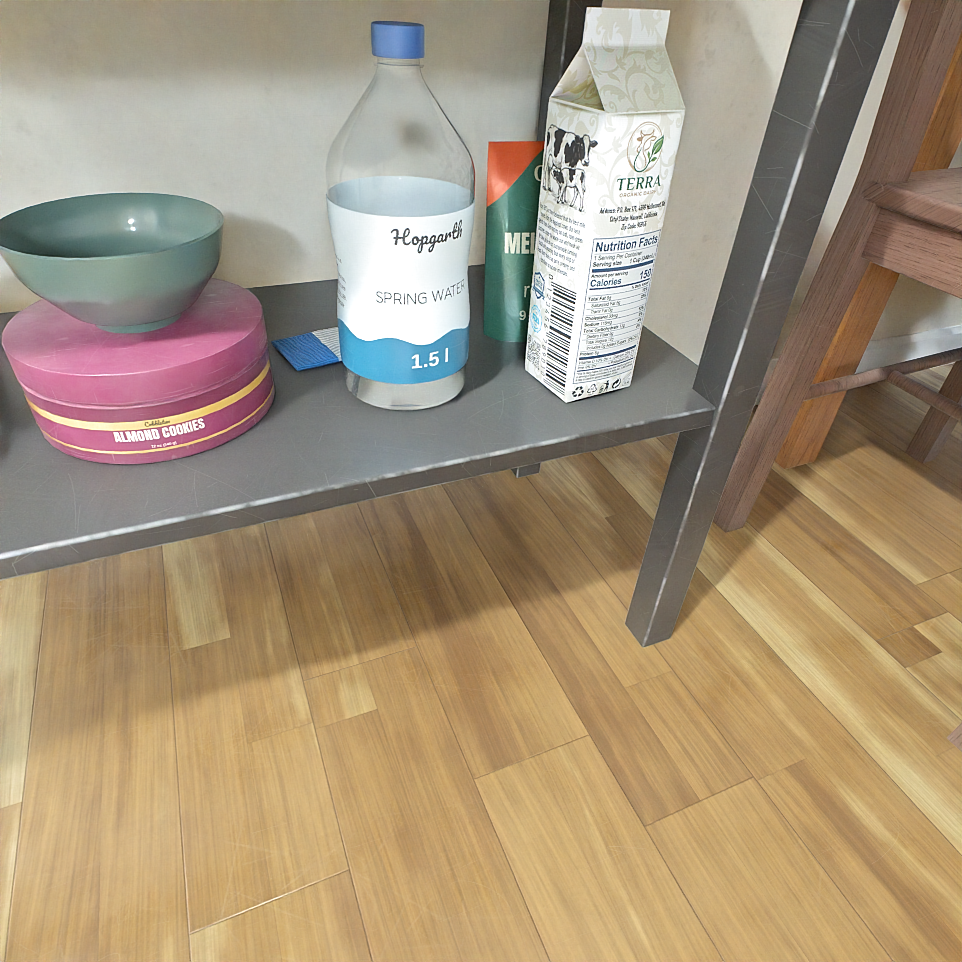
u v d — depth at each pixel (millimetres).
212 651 716
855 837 595
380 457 473
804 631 782
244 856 556
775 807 613
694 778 631
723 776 634
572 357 518
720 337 532
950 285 620
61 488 429
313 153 678
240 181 666
